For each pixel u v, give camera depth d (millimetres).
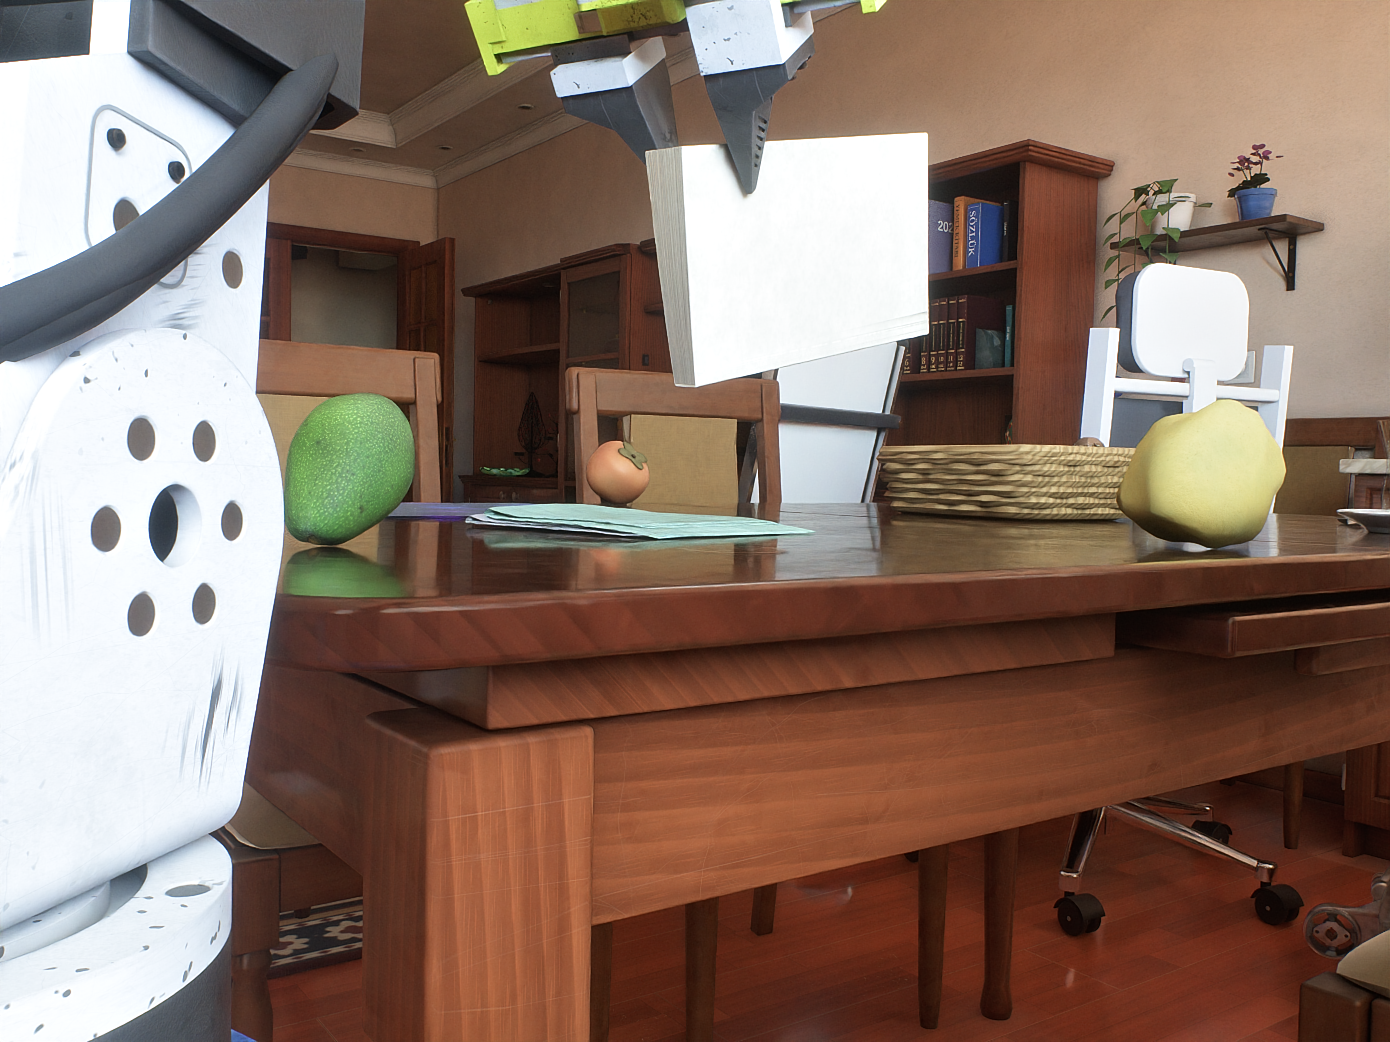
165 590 171
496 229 6839
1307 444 3020
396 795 459
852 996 1854
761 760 551
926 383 3832
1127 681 707
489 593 400
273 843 1156
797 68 503
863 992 1869
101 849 160
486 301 6299
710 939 1543
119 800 163
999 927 1777
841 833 582
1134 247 3303
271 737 673
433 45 5631
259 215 200
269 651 384
